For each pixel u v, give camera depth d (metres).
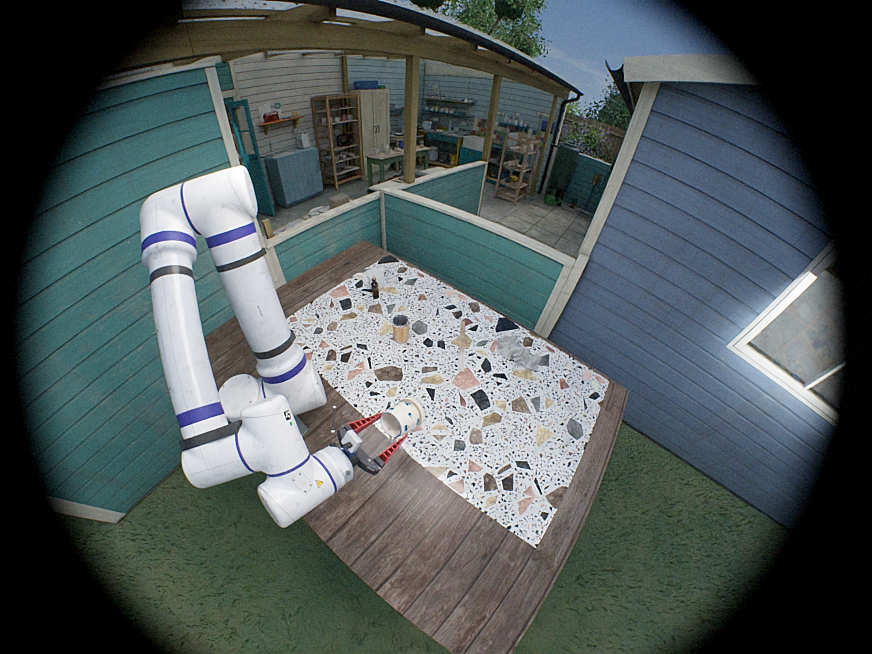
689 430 1.453
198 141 0.771
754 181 0.620
